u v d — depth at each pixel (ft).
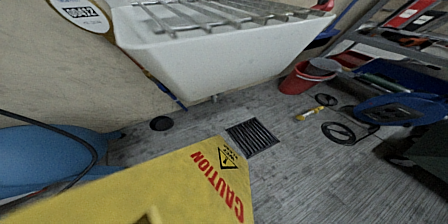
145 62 0.408
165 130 2.129
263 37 0.518
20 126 0.898
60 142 0.961
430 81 1.834
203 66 0.534
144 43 0.923
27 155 0.782
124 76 1.206
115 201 0.243
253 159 1.854
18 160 0.745
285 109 2.533
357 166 1.799
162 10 0.812
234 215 0.483
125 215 0.236
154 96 1.722
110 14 0.750
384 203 1.513
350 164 1.817
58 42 0.768
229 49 0.500
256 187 1.614
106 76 1.124
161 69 0.451
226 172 0.819
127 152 1.910
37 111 1.157
